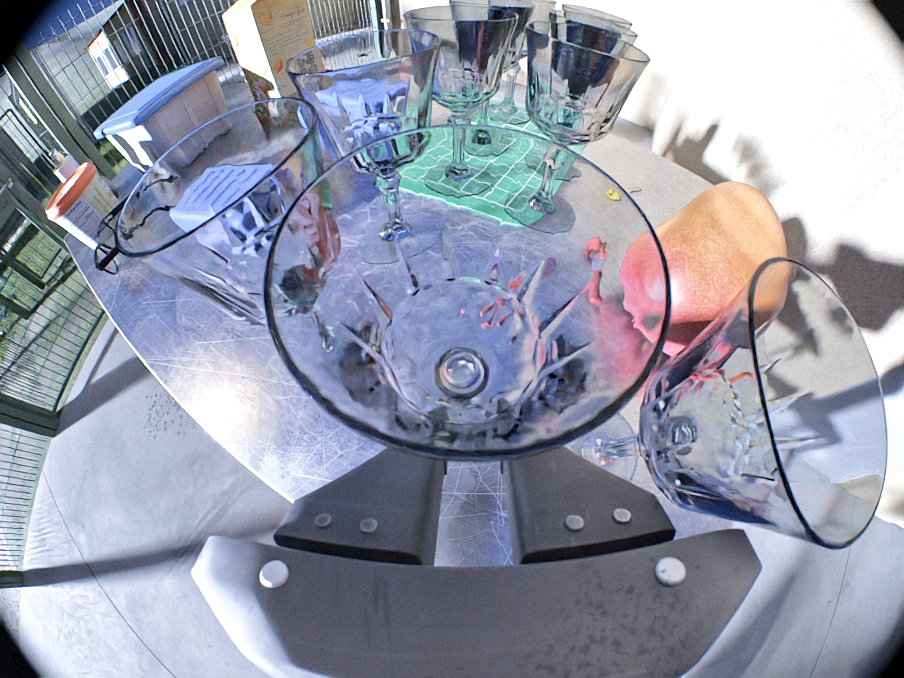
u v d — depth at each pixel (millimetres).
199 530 822
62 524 667
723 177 690
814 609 588
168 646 572
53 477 758
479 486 191
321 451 196
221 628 669
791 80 326
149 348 222
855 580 574
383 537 59
